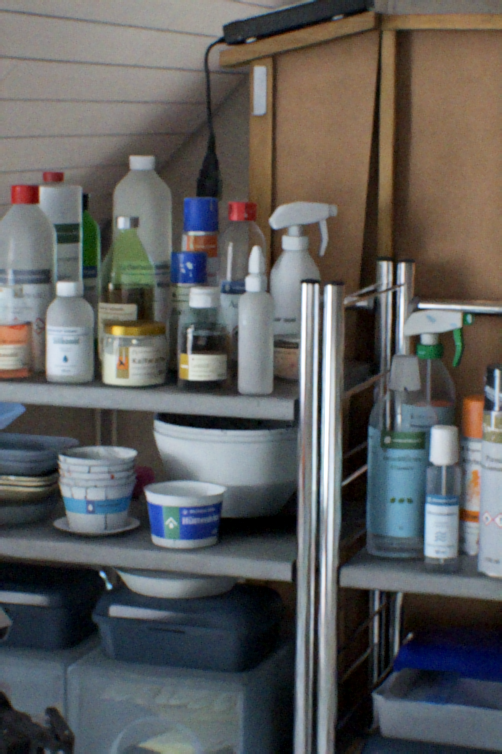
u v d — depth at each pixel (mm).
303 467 2254
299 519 2266
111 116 4612
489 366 2207
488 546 2216
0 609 1787
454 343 2640
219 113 5294
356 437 2703
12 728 1747
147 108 4786
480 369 2633
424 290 2643
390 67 2592
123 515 2424
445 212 2620
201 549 2344
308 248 2530
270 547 2359
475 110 2588
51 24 3813
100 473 2388
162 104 4858
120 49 4260
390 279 2577
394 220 2636
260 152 2665
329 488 2248
